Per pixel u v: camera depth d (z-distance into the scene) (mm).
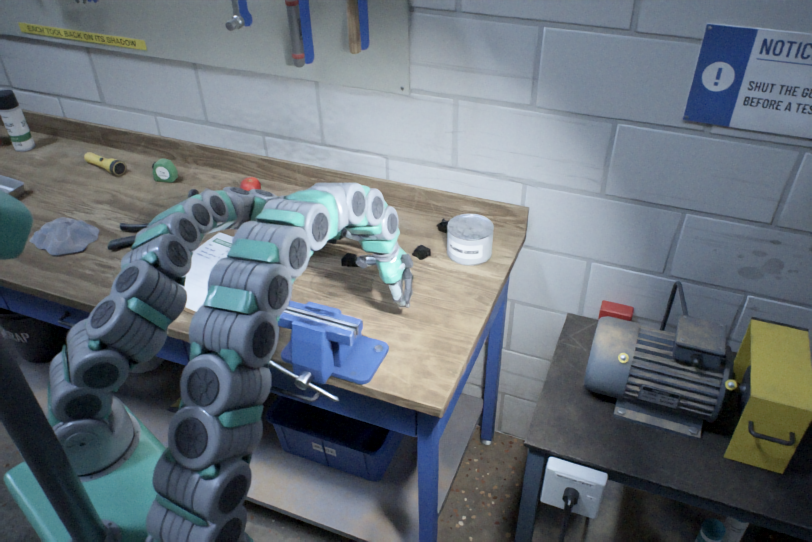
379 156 1936
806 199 1555
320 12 1725
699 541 1730
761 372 1391
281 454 2141
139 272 1223
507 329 2143
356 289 1688
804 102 1433
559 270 1933
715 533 1686
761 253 1673
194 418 959
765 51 1405
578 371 1677
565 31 1536
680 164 1617
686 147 1588
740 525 1795
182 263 1299
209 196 1476
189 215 1386
